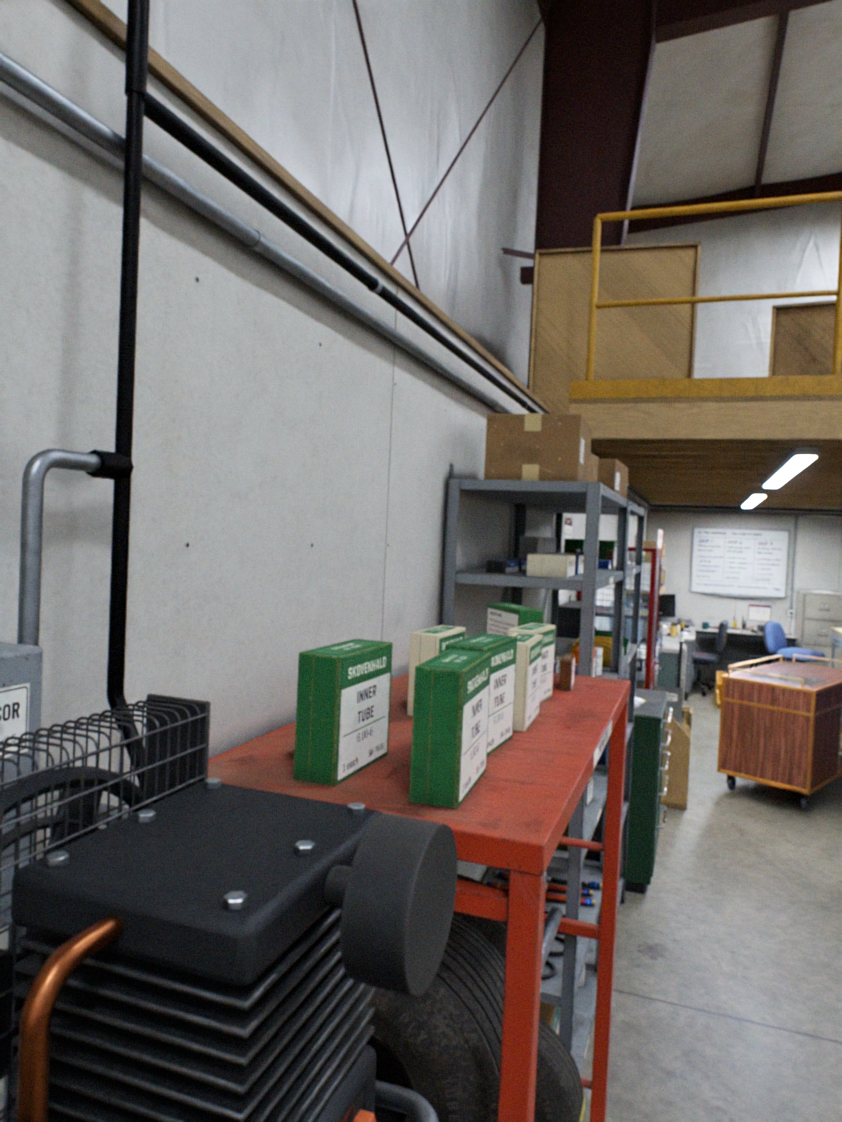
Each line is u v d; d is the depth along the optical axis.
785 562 10.383
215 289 1.228
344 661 1.148
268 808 0.653
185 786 0.768
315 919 0.542
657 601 5.376
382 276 1.840
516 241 6.529
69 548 0.972
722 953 3.545
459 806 1.084
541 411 3.675
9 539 0.887
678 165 9.868
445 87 4.647
